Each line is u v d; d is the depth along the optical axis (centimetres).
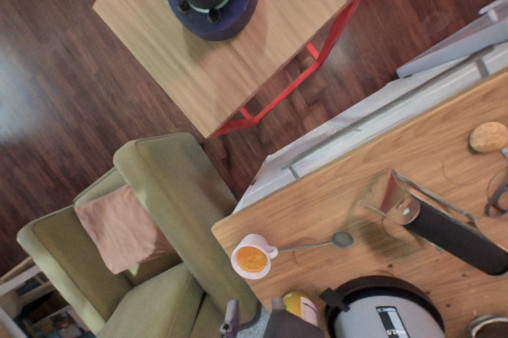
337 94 106.8
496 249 22.0
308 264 37.9
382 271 35.5
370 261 35.5
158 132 131.3
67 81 134.6
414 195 31.3
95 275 100.0
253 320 86.4
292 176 48.5
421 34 94.4
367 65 101.3
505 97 26.6
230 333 20.0
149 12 44.1
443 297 34.6
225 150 125.8
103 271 103.9
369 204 29.1
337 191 33.6
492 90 26.7
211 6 36.4
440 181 30.4
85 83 132.5
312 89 108.5
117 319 86.5
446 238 21.8
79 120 140.2
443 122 28.5
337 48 101.9
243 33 41.7
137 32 45.6
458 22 90.9
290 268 38.8
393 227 33.3
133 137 135.6
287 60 41.9
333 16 38.9
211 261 75.3
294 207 35.7
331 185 33.6
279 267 39.2
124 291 107.5
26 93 142.9
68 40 127.5
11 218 177.3
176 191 75.0
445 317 35.4
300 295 37.6
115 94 130.4
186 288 78.2
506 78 26.1
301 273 38.6
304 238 36.8
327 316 37.2
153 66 46.8
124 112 132.3
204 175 97.1
